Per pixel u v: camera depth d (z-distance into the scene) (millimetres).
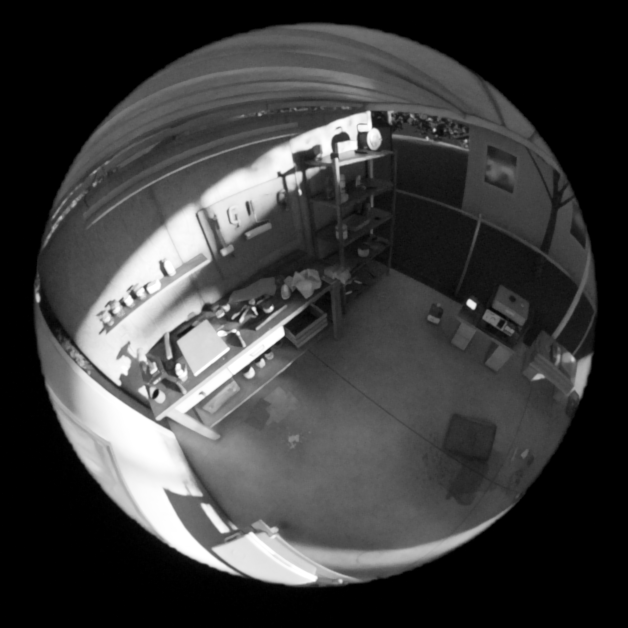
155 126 734
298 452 1701
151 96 187
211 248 1584
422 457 1501
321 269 1994
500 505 758
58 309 749
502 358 1753
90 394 857
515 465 1067
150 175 672
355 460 1597
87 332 1033
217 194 1421
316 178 1972
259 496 1406
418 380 2039
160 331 1567
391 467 1498
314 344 2511
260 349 1636
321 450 1698
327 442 1746
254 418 1959
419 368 2129
